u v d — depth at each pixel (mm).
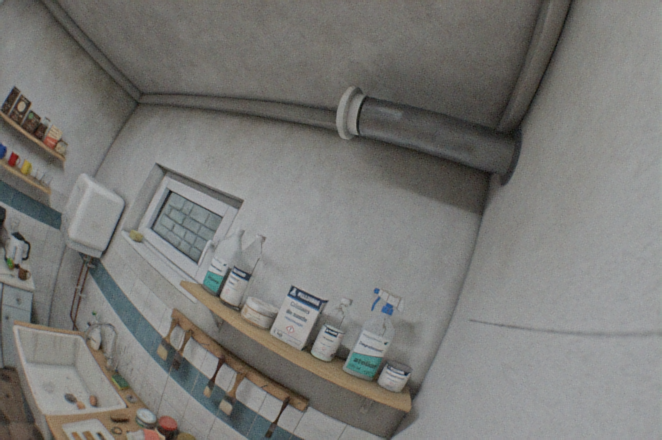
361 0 528
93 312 966
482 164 638
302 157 1070
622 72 128
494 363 307
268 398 738
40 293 1100
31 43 557
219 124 1284
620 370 74
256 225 1000
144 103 1691
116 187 1368
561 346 171
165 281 1004
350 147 1037
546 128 385
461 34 501
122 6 691
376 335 641
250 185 1078
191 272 1079
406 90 789
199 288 791
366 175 975
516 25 391
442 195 881
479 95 655
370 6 537
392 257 843
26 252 972
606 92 170
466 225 823
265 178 1073
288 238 950
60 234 1303
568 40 265
